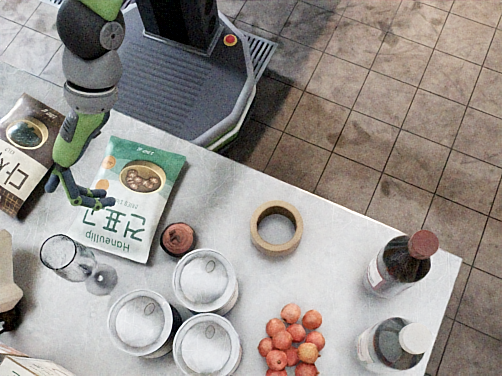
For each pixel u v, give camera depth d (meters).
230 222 0.978
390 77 2.067
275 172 1.931
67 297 0.934
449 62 2.086
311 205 0.987
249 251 0.958
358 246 0.957
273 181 1.006
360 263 0.945
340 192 1.897
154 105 1.742
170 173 0.979
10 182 0.972
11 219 0.990
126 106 1.745
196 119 1.722
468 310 1.738
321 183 1.911
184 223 0.941
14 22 2.201
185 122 1.718
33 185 0.985
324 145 1.966
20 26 2.193
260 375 0.881
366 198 1.887
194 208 0.990
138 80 1.779
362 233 0.965
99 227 0.940
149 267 0.951
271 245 0.912
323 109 2.021
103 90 0.638
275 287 0.933
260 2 2.212
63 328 0.915
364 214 1.865
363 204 1.879
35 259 0.961
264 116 2.016
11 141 0.997
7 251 0.890
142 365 0.890
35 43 2.161
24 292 0.939
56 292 0.938
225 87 1.763
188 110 1.733
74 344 0.905
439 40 2.124
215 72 1.785
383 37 2.135
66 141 0.669
